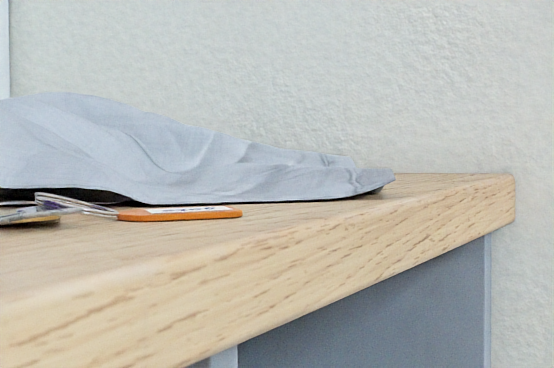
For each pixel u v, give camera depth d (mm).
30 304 219
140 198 435
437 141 678
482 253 650
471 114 669
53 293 227
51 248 294
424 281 665
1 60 784
